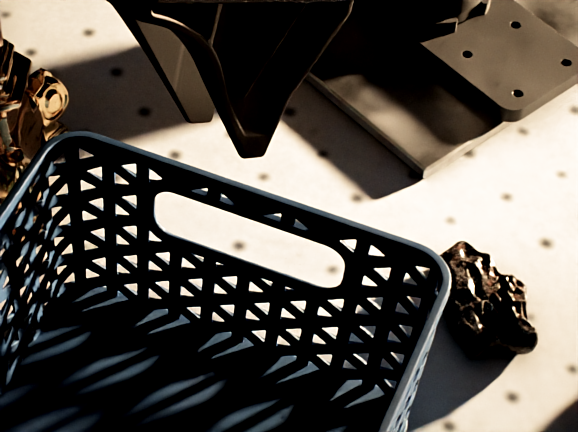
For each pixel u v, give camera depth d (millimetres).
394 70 972
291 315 866
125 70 981
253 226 905
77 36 999
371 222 908
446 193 923
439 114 950
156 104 964
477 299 851
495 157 941
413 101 956
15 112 884
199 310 867
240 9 609
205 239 898
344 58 978
